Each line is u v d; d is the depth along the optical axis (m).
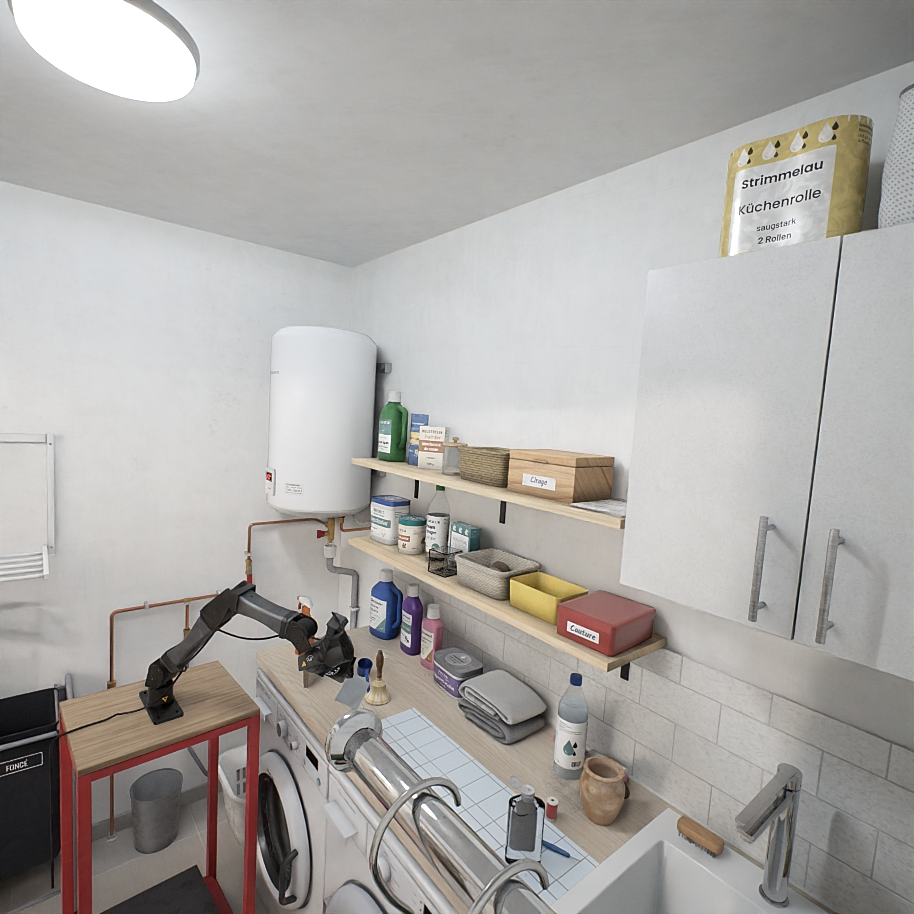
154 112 1.253
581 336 1.493
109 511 2.030
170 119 1.281
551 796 1.219
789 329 0.813
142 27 0.898
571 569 1.528
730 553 0.885
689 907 1.100
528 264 1.649
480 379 1.831
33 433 1.858
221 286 2.194
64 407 1.906
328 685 1.722
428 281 2.066
